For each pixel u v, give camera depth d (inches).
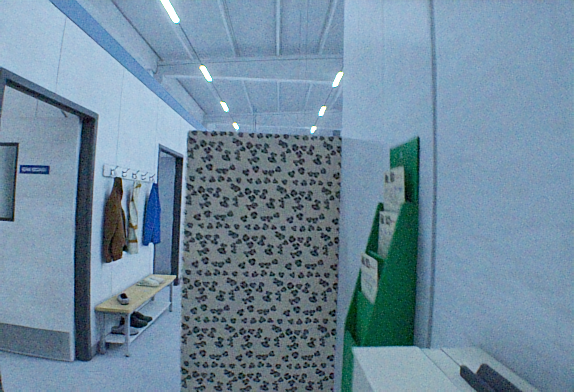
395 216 18.01
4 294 100.36
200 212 39.39
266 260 39.68
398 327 16.72
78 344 102.76
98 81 107.19
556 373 7.40
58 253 101.80
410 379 8.74
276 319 39.42
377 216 20.98
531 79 9.03
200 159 39.65
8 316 100.06
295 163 40.25
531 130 9.07
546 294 8.17
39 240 101.72
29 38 72.36
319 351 39.74
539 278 8.50
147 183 155.31
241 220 39.56
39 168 102.60
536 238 8.74
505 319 9.79
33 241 101.62
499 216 10.50
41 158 102.92
